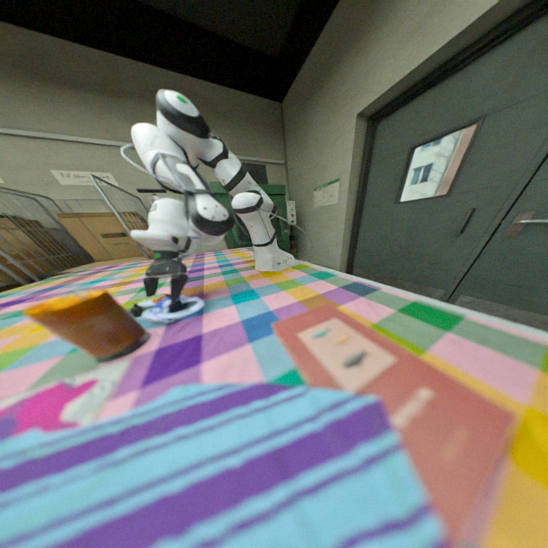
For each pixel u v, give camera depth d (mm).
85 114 1229
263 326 273
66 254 1346
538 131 670
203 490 104
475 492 86
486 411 120
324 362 174
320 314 265
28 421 154
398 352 179
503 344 198
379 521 84
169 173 319
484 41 682
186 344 244
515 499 92
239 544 85
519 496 93
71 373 207
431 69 821
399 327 243
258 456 117
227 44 1392
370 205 1438
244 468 112
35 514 99
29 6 969
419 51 773
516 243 817
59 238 1466
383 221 1385
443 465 96
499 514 88
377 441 107
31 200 1298
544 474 100
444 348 199
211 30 1314
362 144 1253
